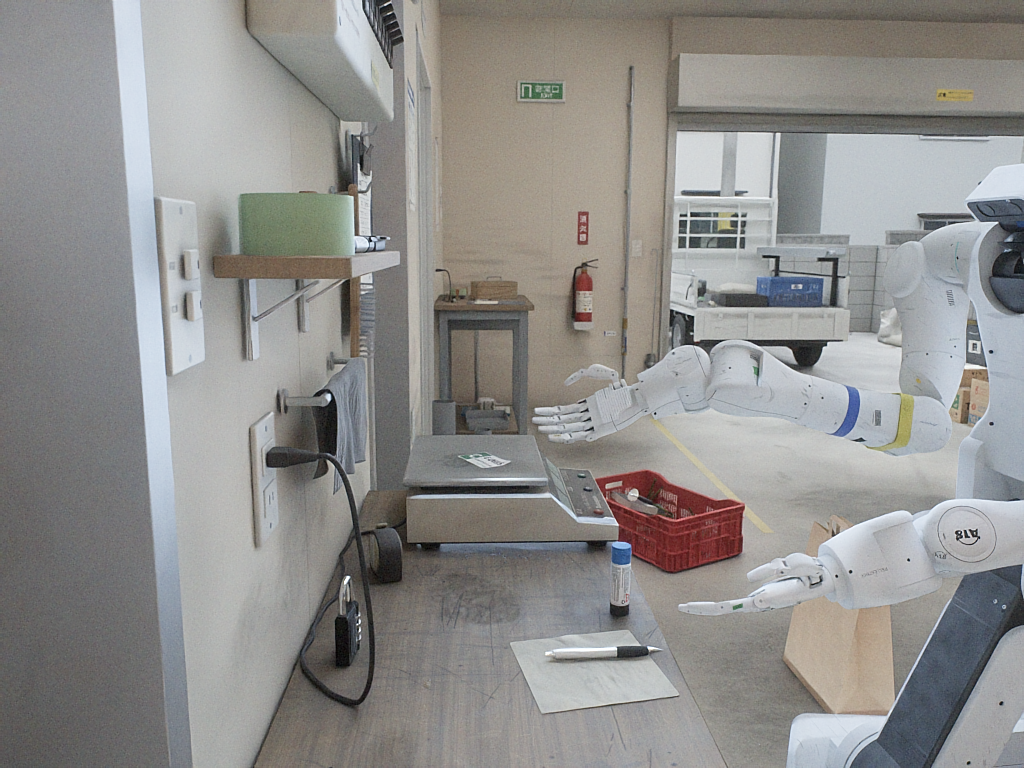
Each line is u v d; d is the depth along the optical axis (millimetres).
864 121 5853
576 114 5766
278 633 876
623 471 4448
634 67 5674
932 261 1283
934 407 1261
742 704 2204
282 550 895
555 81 5671
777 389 1234
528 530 1282
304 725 819
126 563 515
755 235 9458
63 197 474
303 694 875
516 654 961
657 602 2826
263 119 817
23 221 475
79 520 508
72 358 490
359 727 816
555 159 5814
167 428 537
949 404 1279
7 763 535
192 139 609
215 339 663
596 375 1346
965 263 1202
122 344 490
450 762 762
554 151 5803
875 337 11008
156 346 518
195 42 616
